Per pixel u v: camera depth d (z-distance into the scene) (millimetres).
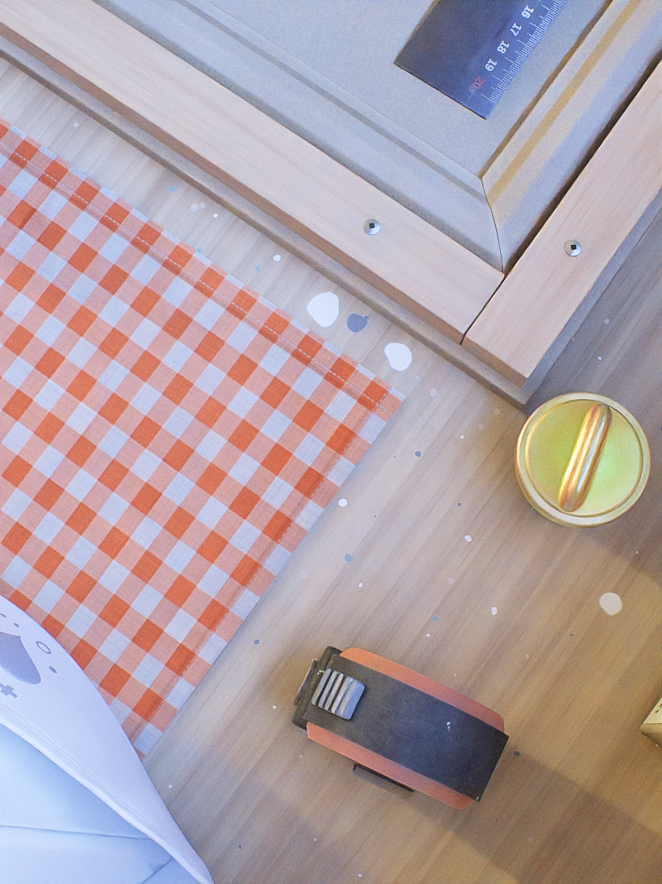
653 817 573
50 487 596
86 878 532
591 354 609
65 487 596
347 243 586
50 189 621
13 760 499
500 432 603
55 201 620
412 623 588
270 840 571
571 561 593
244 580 590
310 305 612
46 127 627
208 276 614
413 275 584
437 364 608
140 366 606
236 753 577
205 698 581
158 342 608
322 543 594
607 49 609
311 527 595
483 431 603
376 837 571
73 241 616
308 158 593
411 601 589
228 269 615
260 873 568
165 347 608
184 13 610
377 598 589
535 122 609
